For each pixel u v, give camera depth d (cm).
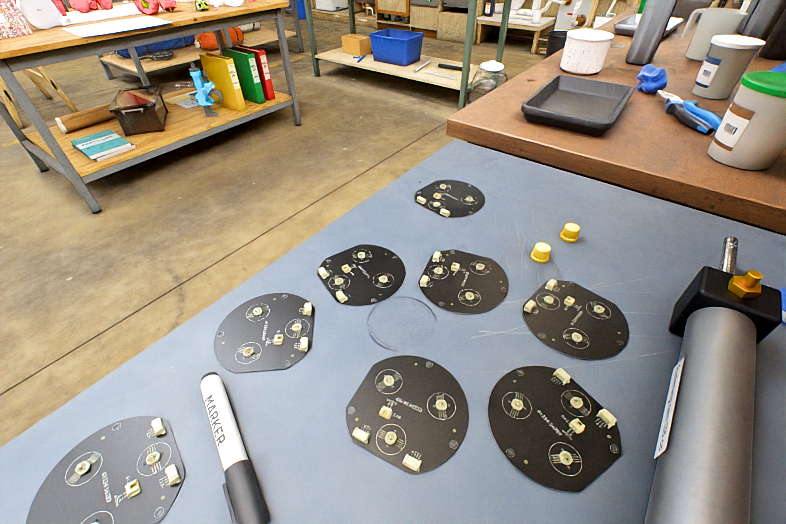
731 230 49.0
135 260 178.2
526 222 50.7
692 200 55.0
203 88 235.4
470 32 268.6
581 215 51.8
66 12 216.0
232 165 246.7
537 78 89.7
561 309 39.2
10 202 216.3
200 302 158.2
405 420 30.7
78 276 170.5
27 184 231.0
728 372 27.8
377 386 33.0
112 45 183.5
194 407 31.8
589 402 31.6
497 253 46.1
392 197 55.6
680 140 64.3
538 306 39.5
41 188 227.4
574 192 56.1
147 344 142.7
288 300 40.5
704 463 23.4
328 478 27.7
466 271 43.5
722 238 47.8
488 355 35.4
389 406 31.6
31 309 156.2
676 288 41.5
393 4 506.2
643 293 41.0
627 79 88.5
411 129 286.3
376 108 318.7
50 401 126.1
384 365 34.5
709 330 31.2
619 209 52.8
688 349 31.2
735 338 30.1
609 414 30.3
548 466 28.0
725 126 56.4
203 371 34.4
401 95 341.7
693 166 57.6
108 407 31.9
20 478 27.9
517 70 394.5
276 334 37.2
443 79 311.3
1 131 290.3
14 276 170.9
